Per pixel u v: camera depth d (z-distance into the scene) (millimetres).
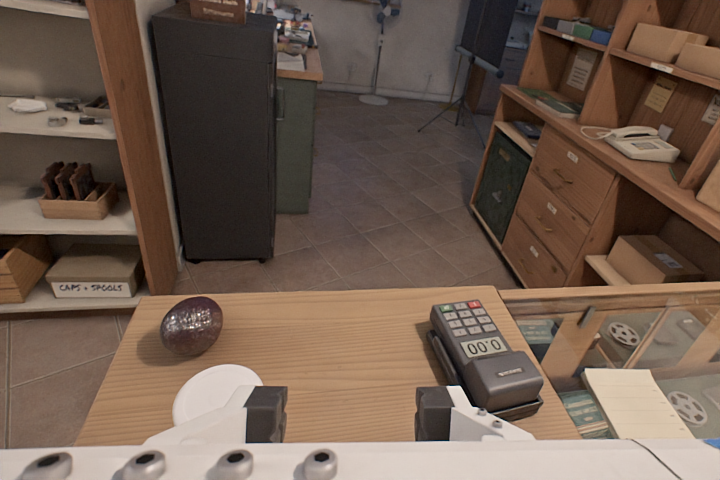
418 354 570
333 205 2638
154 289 1562
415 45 4808
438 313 578
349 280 2050
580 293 752
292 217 2446
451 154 3746
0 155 1460
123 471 71
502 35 3379
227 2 1469
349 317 607
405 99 5072
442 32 4797
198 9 1454
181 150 1643
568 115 1945
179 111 1562
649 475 78
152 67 1492
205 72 1510
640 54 1627
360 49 4693
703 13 1595
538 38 2259
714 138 1281
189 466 73
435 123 4450
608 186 1575
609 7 2066
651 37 1580
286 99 2103
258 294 615
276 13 3309
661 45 1540
